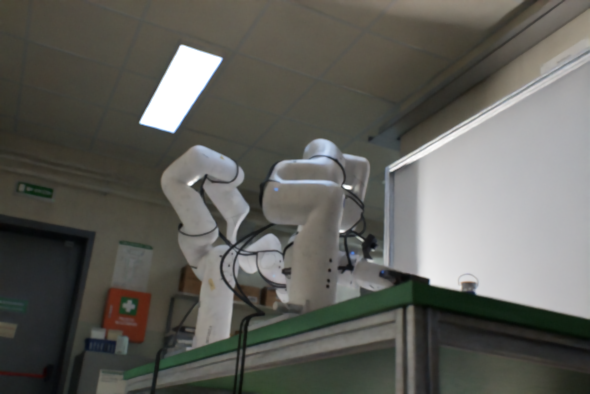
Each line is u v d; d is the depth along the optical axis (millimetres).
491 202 2271
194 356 1496
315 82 4259
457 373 1357
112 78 4421
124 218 5532
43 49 4163
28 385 5066
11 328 5137
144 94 4589
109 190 5452
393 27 3669
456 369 1301
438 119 3971
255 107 4638
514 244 2126
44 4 3732
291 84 4310
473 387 1571
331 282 1234
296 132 4957
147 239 5561
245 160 5516
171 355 1716
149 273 5476
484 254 2244
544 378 1307
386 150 5137
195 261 1884
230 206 1913
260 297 5848
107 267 5341
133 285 5385
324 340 986
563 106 2075
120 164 5670
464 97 3774
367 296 867
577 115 2015
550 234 2000
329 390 1973
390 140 4372
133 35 3933
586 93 2005
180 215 1814
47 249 5433
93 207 5448
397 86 4241
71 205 5375
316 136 4995
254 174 5788
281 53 3983
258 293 5655
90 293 5220
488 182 2309
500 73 3523
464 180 2433
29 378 5083
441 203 2530
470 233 2334
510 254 2132
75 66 4318
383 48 3860
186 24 3786
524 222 2108
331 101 4480
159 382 1754
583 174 1941
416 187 2712
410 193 2742
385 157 5259
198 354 1473
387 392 1882
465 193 2411
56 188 5367
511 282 2101
